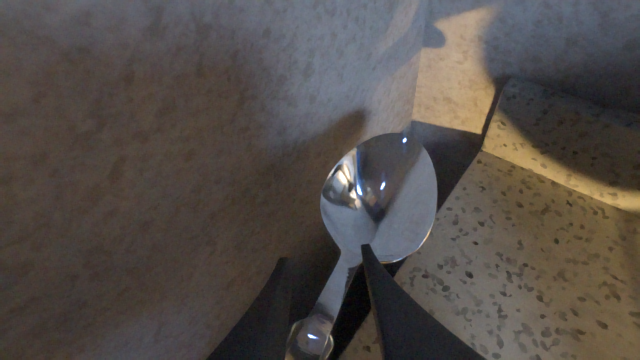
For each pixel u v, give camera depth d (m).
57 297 0.114
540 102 0.209
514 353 0.177
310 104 0.178
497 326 0.185
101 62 0.092
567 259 0.205
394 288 0.101
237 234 0.178
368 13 0.183
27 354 0.117
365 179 0.163
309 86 0.170
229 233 0.172
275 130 0.164
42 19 0.080
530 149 0.236
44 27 0.081
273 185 0.184
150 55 0.102
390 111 0.268
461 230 0.223
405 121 0.305
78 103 0.092
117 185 0.112
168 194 0.131
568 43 0.196
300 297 0.293
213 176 0.145
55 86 0.087
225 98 0.132
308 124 0.185
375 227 0.156
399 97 0.269
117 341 0.144
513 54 0.220
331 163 0.227
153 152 0.118
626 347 0.177
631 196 0.213
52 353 0.123
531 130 0.226
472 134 0.283
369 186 0.163
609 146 0.201
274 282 0.117
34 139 0.089
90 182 0.105
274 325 0.098
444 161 0.326
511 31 0.212
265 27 0.132
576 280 0.197
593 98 0.207
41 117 0.088
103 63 0.093
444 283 0.203
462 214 0.230
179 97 0.116
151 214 0.129
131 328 0.147
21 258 0.100
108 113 0.100
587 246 0.209
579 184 0.229
